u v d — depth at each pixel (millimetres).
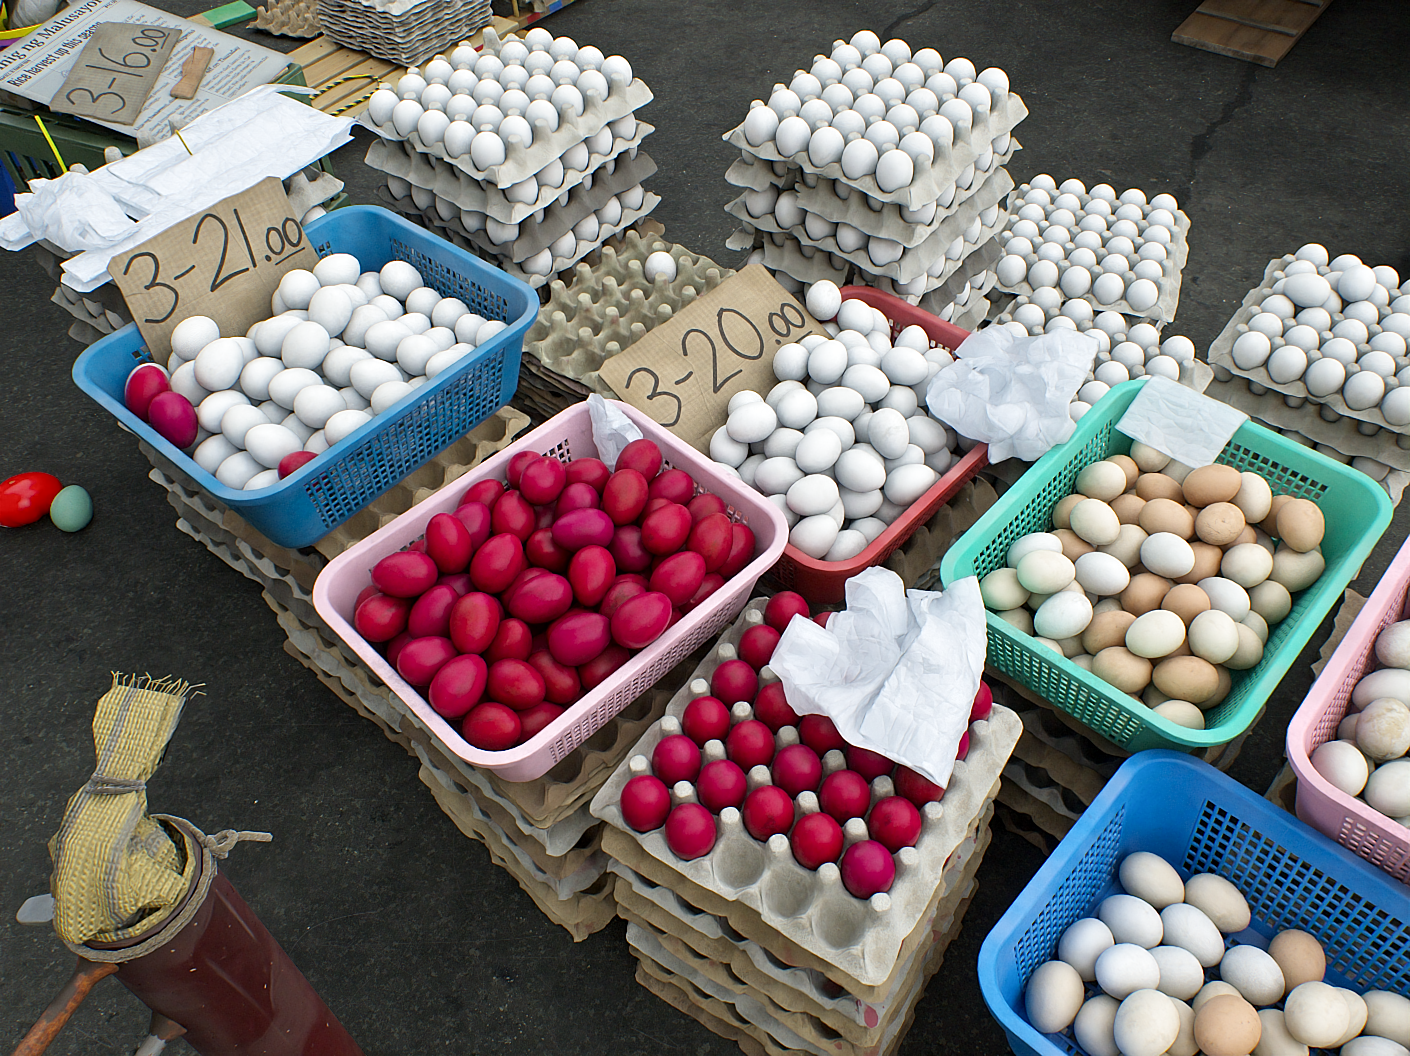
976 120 1442
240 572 1757
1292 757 949
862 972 922
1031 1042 846
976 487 1436
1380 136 2461
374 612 1067
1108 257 1731
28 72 1639
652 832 1001
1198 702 1093
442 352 1230
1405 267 2156
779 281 1585
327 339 1227
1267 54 2672
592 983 1322
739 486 1178
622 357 1324
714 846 991
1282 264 1659
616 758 1161
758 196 1515
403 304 1438
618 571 1184
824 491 1197
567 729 1001
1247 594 1191
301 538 1181
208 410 1186
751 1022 1167
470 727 1006
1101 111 2572
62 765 1541
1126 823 1048
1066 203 1837
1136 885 1030
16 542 1815
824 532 1191
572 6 3024
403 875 1419
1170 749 1042
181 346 1224
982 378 1282
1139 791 1041
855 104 1450
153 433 1140
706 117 2617
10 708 1605
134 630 1689
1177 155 2440
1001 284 1755
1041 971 961
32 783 1524
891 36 2847
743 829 993
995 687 1278
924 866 980
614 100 1534
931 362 1351
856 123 1415
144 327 1258
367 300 1330
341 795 1496
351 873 1423
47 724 1585
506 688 1019
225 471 1163
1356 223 2254
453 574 1110
